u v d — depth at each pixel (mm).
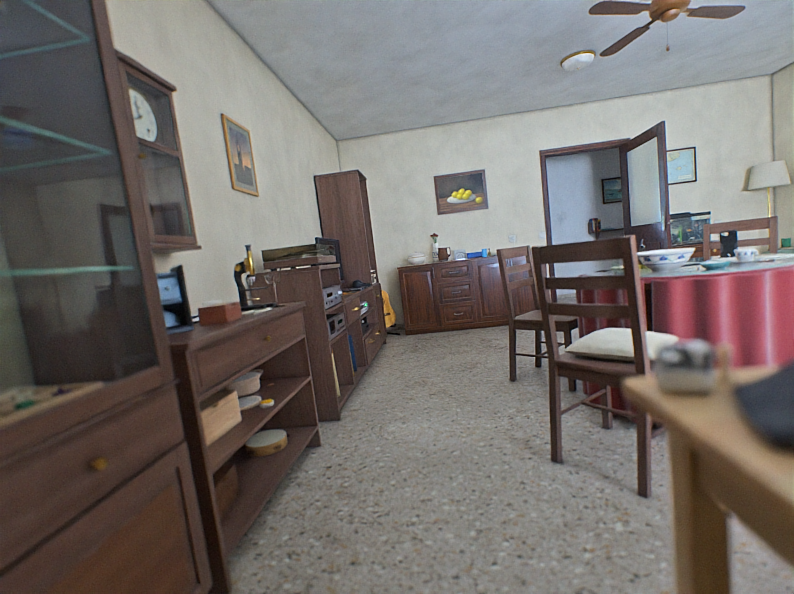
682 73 4477
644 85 4709
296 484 1870
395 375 3431
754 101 4888
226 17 2587
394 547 1386
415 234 5440
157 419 1058
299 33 2856
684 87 4940
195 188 2093
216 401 1505
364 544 1418
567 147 5125
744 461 365
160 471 1051
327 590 1236
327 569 1322
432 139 5280
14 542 696
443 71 3724
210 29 2420
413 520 1516
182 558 1099
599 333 1767
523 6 2854
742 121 4925
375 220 5467
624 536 1311
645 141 4485
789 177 4640
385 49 3213
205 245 2127
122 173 1038
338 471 1943
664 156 4171
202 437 1220
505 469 1787
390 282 5545
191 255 1998
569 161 6376
